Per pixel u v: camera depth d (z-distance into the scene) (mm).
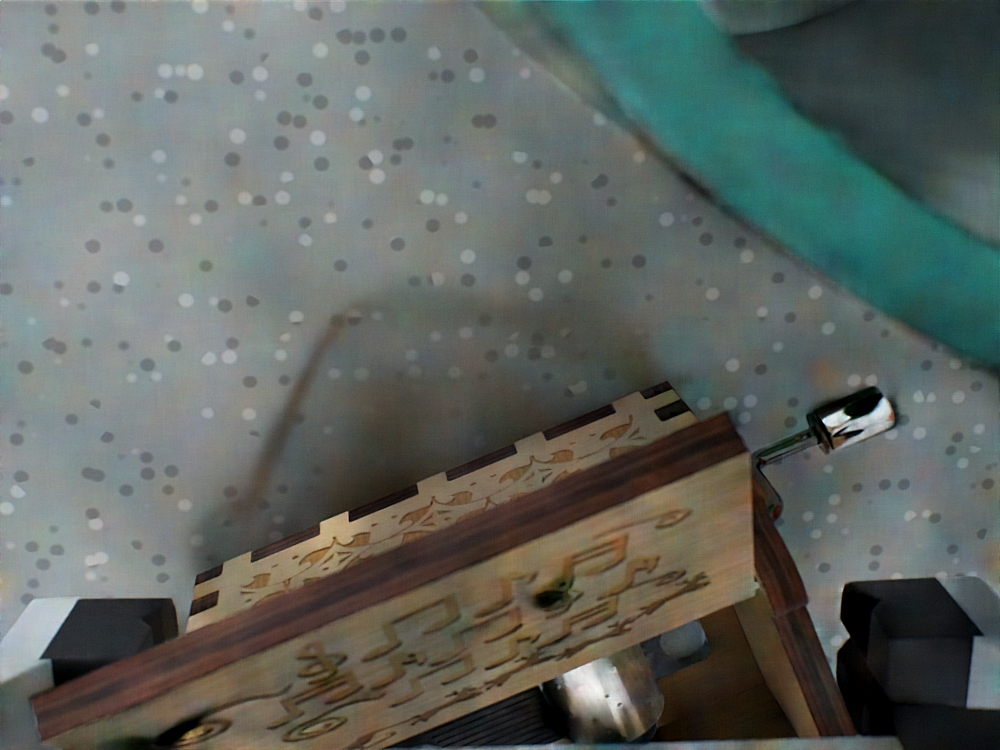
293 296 157
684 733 175
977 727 96
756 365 167
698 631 168
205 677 96
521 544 96
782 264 163
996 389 173
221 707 104
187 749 112
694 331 165
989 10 124
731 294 164
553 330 162
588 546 102
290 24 146
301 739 123
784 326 166
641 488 96
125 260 153
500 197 156
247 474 164
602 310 162
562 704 158
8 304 153
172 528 165
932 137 92
